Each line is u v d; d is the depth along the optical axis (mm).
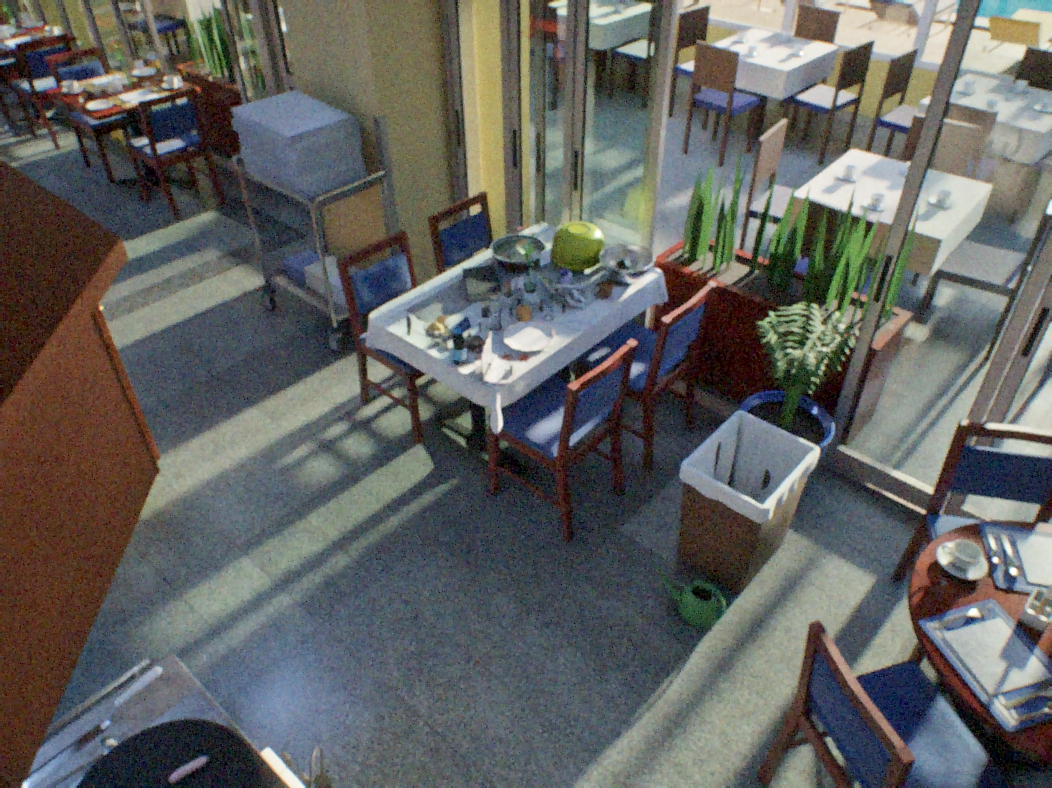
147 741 1805
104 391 1122
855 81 6495
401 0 4071
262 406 4366
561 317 3681
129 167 6796
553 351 3464
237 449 4103
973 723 2899
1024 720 2166
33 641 933
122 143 7196
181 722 1838
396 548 3597
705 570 3453
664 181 6549
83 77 6461
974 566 2525
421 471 3974
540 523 3708
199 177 6640
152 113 5611
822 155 6711
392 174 4495
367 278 3970
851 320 3788
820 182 4790
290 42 4479
